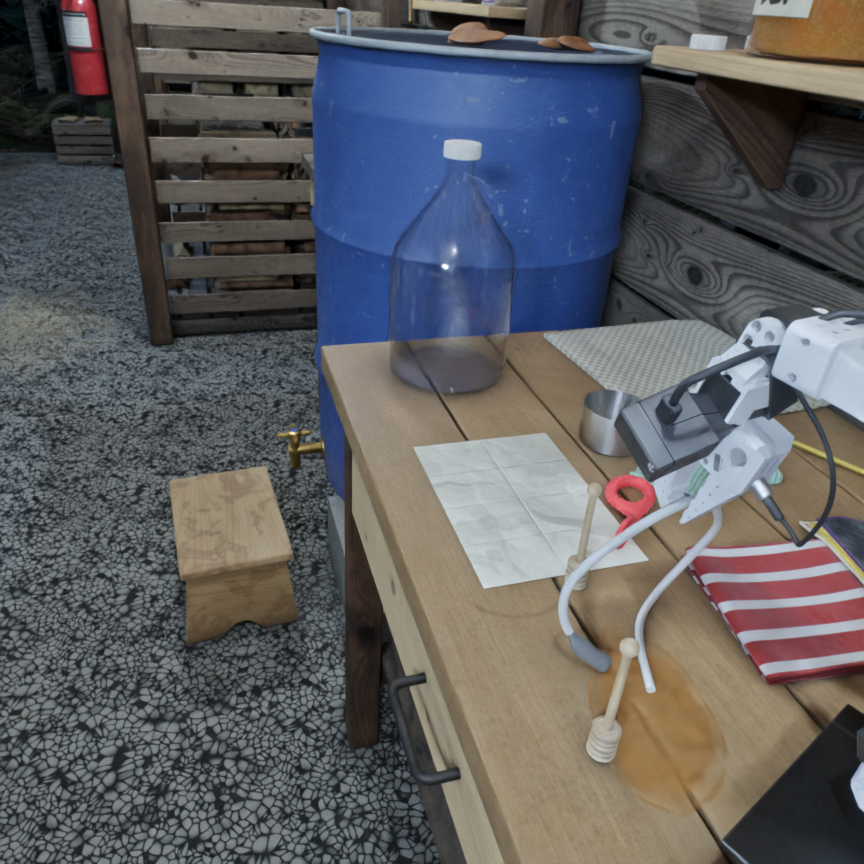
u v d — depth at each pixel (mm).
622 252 1451
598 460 829
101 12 2357
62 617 1698
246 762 1409
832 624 614
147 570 1849
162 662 1603
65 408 2512
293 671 1604
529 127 1023
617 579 658
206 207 3644
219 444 2375
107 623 1690
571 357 1062
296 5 3647
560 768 491
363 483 885
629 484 784
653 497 751
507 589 638
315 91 1173
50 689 1525
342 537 1716
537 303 1177
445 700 571
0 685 1526
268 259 2968
